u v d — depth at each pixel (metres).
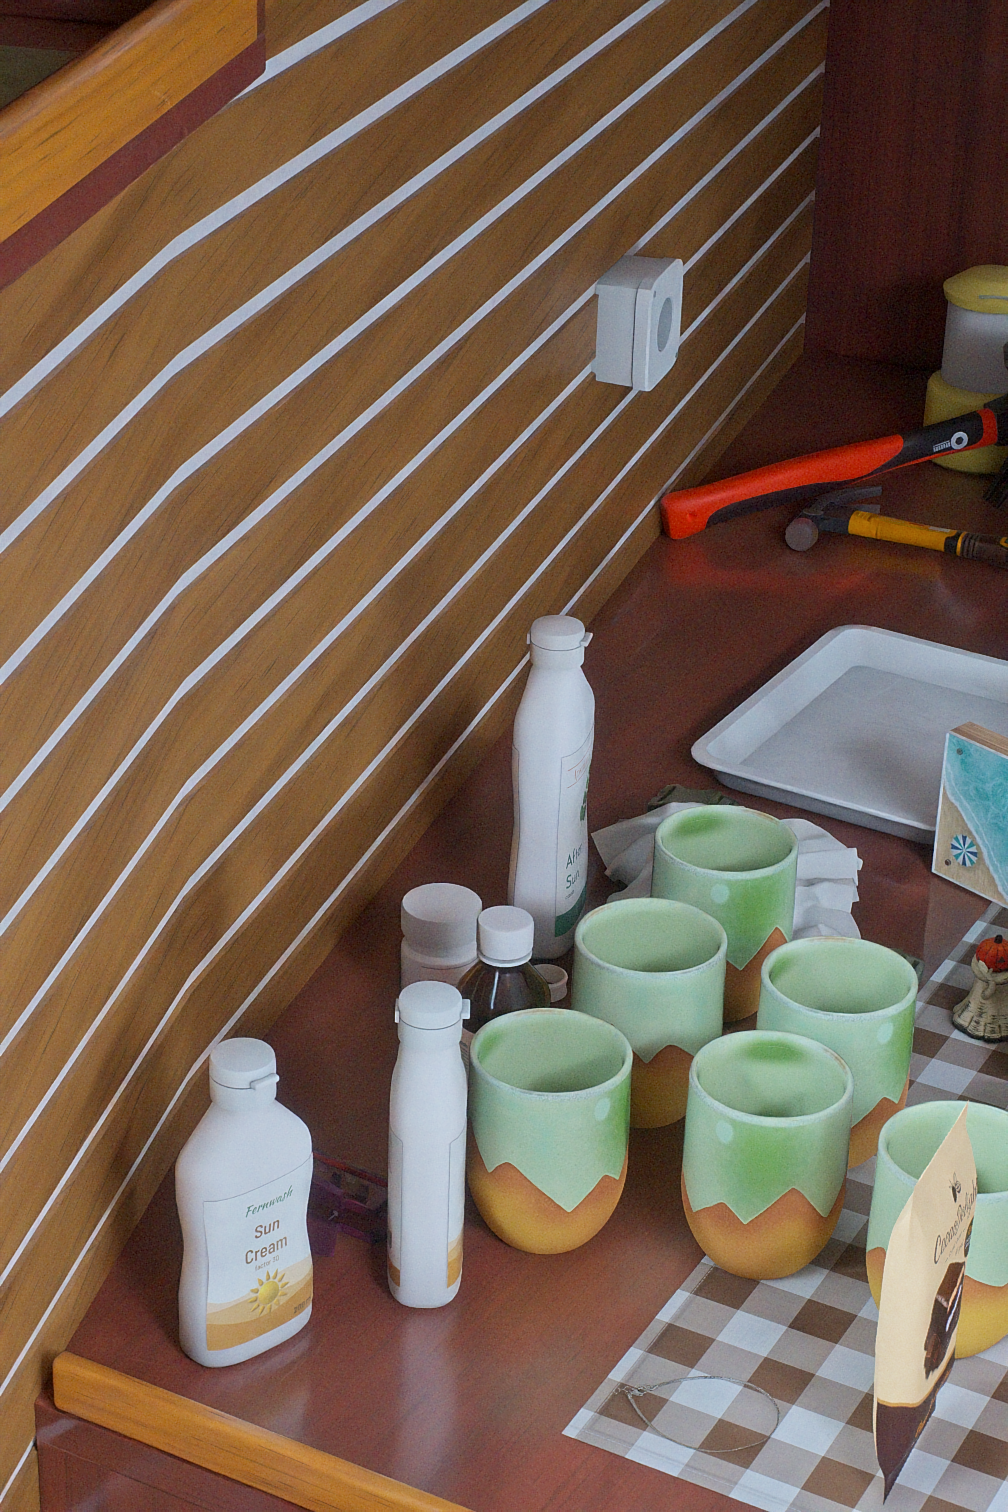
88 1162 1.489
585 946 1.665
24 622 1.303
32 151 0.857
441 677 1.943
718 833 1.786
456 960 1.738
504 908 1.629
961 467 2.538
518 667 2.118
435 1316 1.522
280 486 1.619
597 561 2.251
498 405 1.955
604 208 2.115
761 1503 1.404
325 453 1.685
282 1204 1.459
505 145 1.875
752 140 2.484
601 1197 1.546
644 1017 1.622
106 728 1.429
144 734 1.500
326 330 1.642
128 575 1.432
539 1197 1.533
